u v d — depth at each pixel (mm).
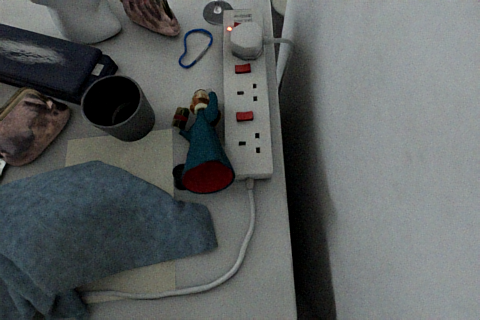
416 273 164
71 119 390
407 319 175
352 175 258
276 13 1713
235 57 379
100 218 313
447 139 134
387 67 187
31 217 287
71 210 296
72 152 372
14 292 291
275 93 397
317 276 412
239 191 350
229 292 312
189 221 321
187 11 451
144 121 348
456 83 127
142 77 411
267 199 346
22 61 371
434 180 145
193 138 314
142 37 435
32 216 287
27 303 291
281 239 330
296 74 515
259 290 312
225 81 367
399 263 182
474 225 120
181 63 414
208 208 344
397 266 185
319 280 401
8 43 381
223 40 391
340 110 284
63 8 367
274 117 384
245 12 405
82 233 296
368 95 218
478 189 117
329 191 334
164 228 324
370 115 216
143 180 338
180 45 428
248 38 354
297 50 497
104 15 408
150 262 317
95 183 321
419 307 162
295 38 511
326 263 359
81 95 364
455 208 131
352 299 271
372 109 212
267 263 322
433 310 149
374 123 210
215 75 409
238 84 365
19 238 279
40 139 355
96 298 313
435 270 147
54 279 268
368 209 226
